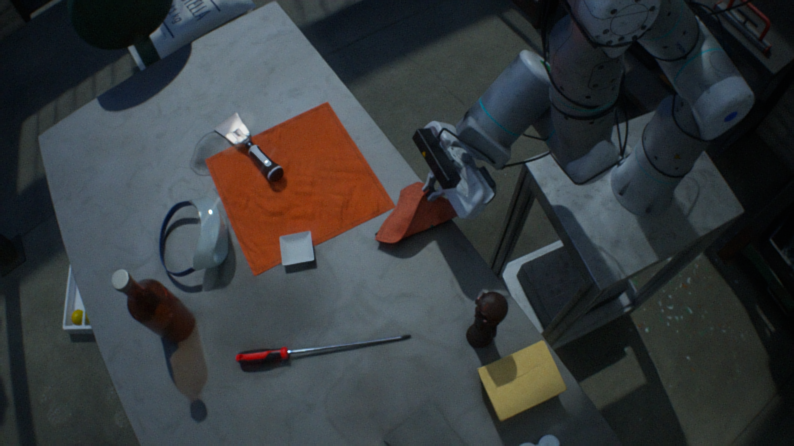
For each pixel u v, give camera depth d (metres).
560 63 0.675
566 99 0.737
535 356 0.922
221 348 1.007
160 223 1.131
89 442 1.683
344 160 1.185
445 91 2.325
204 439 0.928
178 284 1.067
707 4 1.511
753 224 1.689
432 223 1.093
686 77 0.815
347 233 1.109
